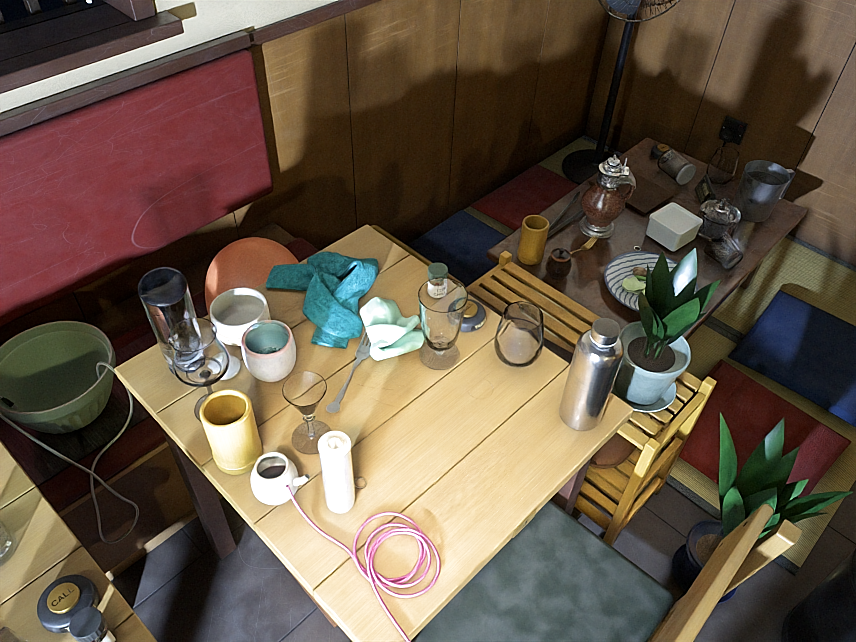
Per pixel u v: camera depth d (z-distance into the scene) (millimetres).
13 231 1426
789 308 2345
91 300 1712
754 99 2536
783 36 2361
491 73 2409
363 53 1932
